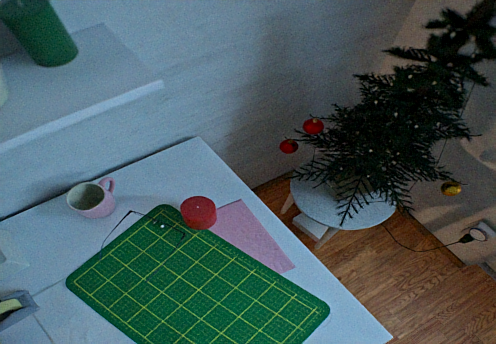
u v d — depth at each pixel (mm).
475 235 1141
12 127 383
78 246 735
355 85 1128
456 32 488
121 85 416
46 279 697
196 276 705
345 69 992
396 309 1352
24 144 618
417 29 889
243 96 858
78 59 440
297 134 1262
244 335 648
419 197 1384
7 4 364
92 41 459
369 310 1351
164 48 588
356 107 725
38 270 706
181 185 812
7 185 693
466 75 570
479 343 1282
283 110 1035
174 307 673
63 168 744
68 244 737
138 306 672
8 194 720
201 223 709
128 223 764
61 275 702
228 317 665
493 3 433
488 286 1396
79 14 450
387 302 1367
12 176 677
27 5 363
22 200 766
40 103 402
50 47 401
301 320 663
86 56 443
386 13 825
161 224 760
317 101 1096
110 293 684
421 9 838
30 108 398
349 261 1453
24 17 353
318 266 721
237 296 686
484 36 457
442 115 656
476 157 1014
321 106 1146
